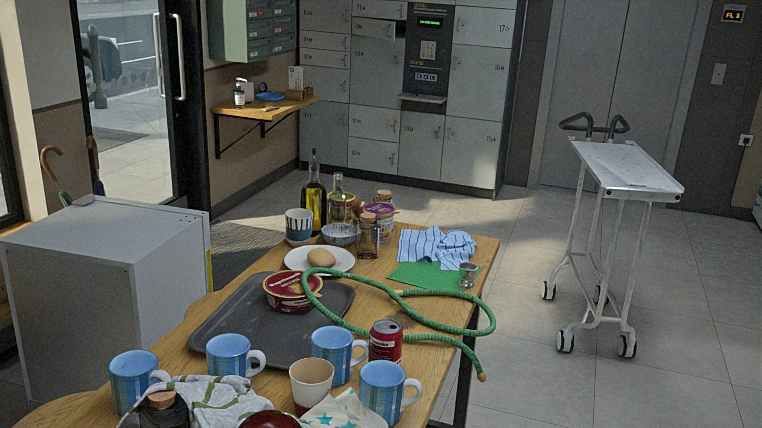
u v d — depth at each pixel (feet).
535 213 16.005
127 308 6.452
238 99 13.581
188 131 13.716
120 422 3.303
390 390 3.663
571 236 11.625
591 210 16.415
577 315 11.378
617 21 16.092
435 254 5.953
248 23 12.934
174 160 13.675
